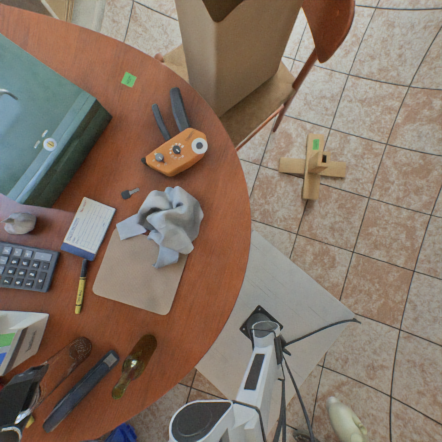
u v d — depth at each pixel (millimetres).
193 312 645
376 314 1385
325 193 1424
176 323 643
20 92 583
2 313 629
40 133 578
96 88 680
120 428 1265
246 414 340
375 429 1353
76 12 1387
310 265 1399
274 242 1405
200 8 587
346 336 1377
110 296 642
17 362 588
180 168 634
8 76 584
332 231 1411
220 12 814
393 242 1409
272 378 465
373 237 1410
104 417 630
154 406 1350
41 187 590
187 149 629
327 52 762
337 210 1419
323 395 1358
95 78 681
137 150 670
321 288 692
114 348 639
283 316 687
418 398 1364
